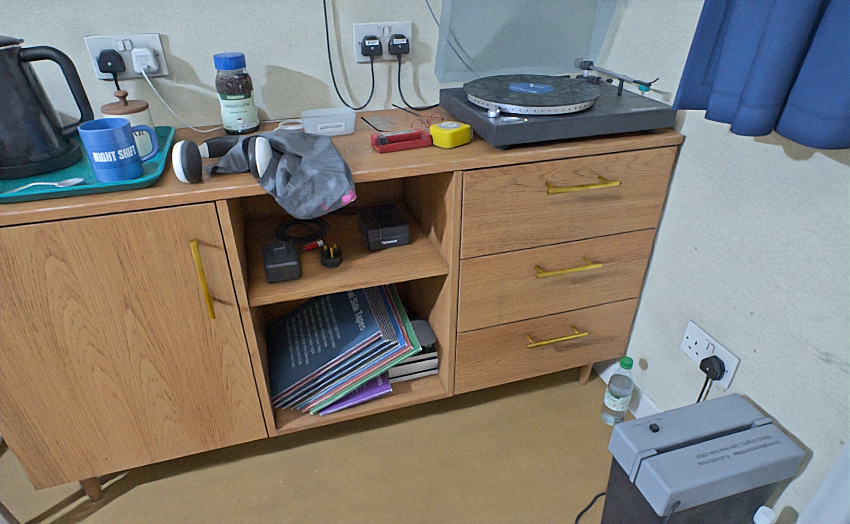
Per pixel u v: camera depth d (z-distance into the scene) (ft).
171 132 3.688
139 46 3.672
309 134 3.394
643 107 3.654
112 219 2.915
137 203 2.900
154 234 3.024
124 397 3.524
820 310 3.021
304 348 4.437
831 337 2.986
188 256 3.150
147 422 3.682
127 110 3.265
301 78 4.111
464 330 4.097
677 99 2.965
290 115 4.230
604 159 3.656
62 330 3.160
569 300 4.261
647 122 3.627
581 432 4.669
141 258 3.074
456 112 3.919
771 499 3.563
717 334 3.775
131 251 3.036
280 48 3.960
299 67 4.066
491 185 3.502
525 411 4.891
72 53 3.612
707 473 3.009
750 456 3.106
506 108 3.511
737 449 3.149
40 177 3.143
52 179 3.113
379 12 4.029
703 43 2.819
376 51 4.062
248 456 4.494
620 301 4.446
